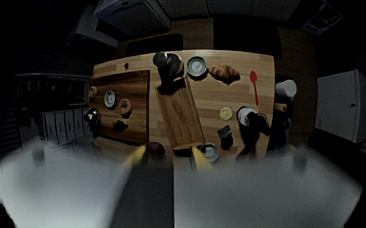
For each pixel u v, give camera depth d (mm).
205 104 544
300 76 1023
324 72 830
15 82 518
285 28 985
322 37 721
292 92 350
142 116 609
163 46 1504
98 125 698
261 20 1087
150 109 626
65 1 749
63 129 1183
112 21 1055
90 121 664
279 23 985
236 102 504
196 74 529
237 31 1207
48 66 1093
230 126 521
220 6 988
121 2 752
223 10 1051
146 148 90
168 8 1114
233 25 1212
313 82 951
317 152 761
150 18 1108
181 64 518
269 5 711
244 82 484
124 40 1694
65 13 991
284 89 361
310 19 581
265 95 461
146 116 606
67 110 1232
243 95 492
